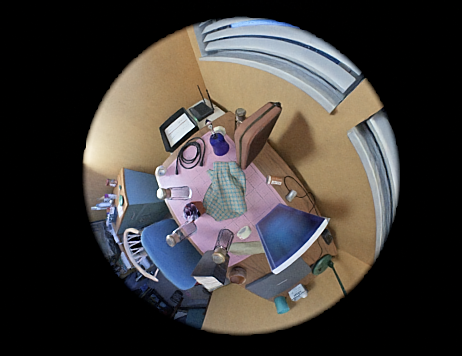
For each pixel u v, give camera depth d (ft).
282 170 1.095
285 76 0.350
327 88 0.318
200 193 1.059
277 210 0.882
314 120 0.498
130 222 1.201
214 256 0.521
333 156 0.527
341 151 0.426
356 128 0.238
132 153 1.211
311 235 0.312
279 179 0.969
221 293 1.418
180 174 1.109
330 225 0.980
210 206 0.983
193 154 1.156
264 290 0.681
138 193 1.365
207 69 0.831
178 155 1.141
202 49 0.449
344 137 0.343
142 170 1.826
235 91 0.973
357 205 0.404
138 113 0.780
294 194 0.942
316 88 0.292
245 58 0.402
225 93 1.178
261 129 0.433
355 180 0.383
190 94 1.364
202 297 2.180
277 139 1.126
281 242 0.439
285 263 0.285
